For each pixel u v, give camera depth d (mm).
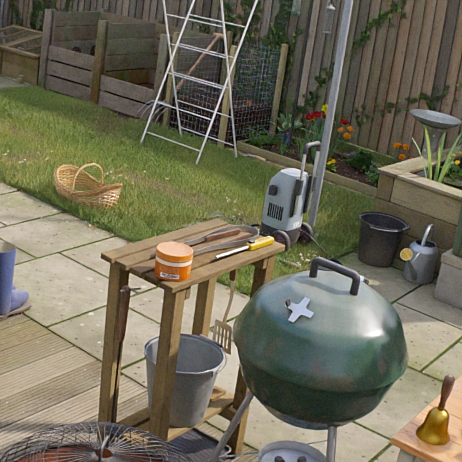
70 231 4616
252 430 3030
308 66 7011
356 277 2125
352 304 2098
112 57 7565
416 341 3919
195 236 2576
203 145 6114
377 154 6772
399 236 4710
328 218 5395
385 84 6597
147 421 2632
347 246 4879
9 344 3354
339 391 2018
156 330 3667
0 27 9214
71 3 8638
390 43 6492
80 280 4036
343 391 2020
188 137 6888
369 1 6517
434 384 3537
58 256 4267
